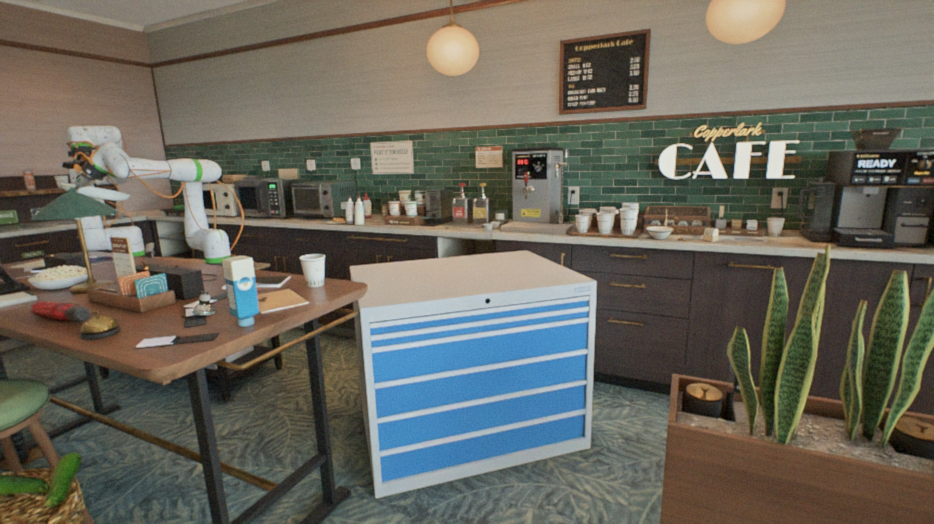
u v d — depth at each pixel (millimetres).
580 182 3080
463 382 1897
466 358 1879
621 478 1947
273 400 2664
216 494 1340
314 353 1672
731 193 2711
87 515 1623
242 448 2220
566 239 2557
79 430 2405
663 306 2448
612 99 2883
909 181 1997
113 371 3095
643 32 2724
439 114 3436
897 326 1041
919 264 1954
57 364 3227
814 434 1141
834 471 987
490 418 1972
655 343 2507
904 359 1002
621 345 2591
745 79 2575
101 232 2835
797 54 2452
